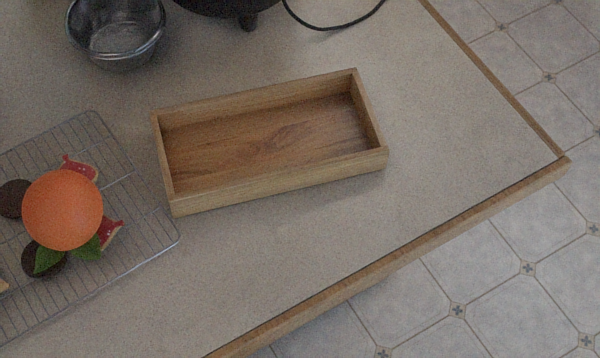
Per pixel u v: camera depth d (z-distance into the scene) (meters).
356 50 1.211
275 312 0.995
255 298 1.004
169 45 1.210
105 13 1.207
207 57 1.200
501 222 2.095
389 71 1.192
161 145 1.056
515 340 1.931
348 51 1.210
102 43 1.189
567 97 2.307
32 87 1.166
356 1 1.262
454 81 1.184
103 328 0.981
